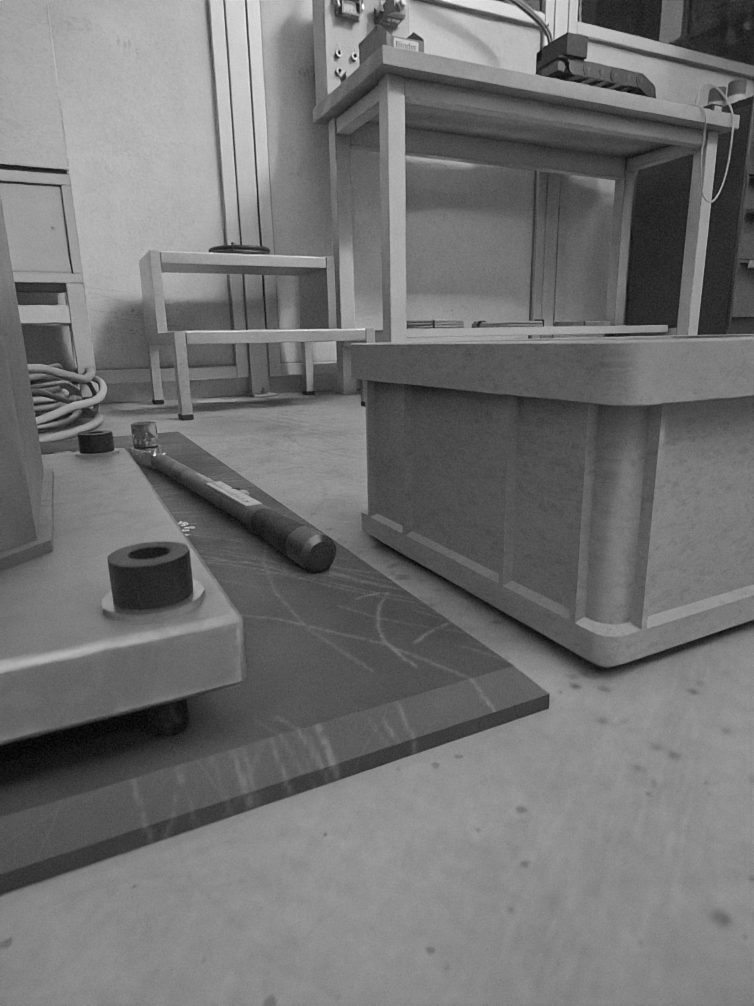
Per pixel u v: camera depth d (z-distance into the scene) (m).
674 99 2.595
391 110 1.586
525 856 0.217
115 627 0.224
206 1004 0.170
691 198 2.142
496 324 2.041
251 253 1.678
